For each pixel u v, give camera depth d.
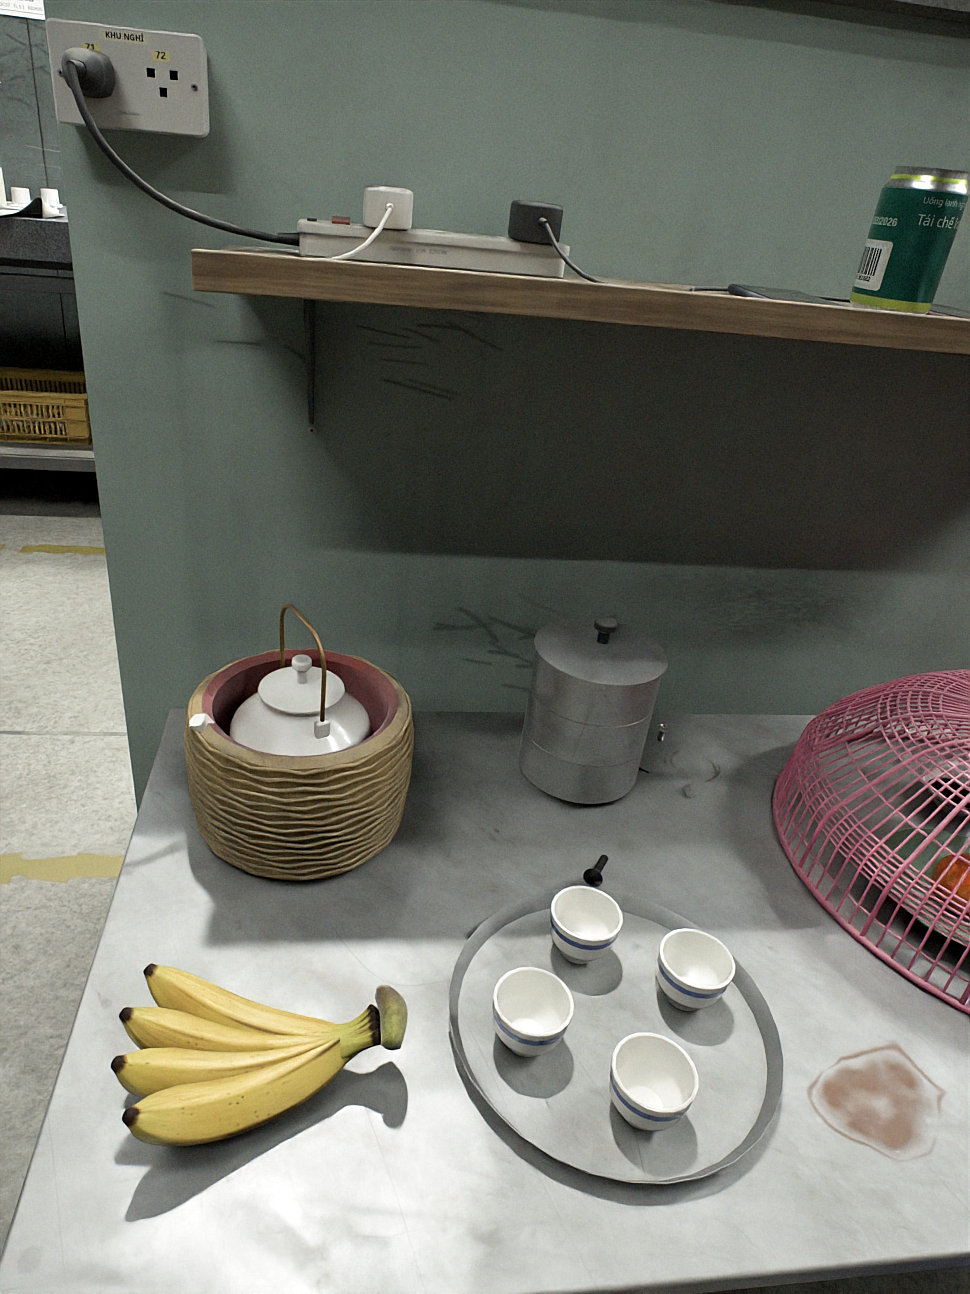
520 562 0.962
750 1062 0.633
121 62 0.660
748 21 0.723
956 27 0.743
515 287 0.617
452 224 0.779
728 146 0.771
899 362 0.893
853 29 0.735
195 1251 0.491
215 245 0.765
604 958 0.709
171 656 0.972
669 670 1.061
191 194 0.742
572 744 0.844
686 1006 0.651
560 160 0.762
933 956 0.744
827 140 0.777
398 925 0.723
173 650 0.968
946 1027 0.679
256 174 0.740
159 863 0.760
